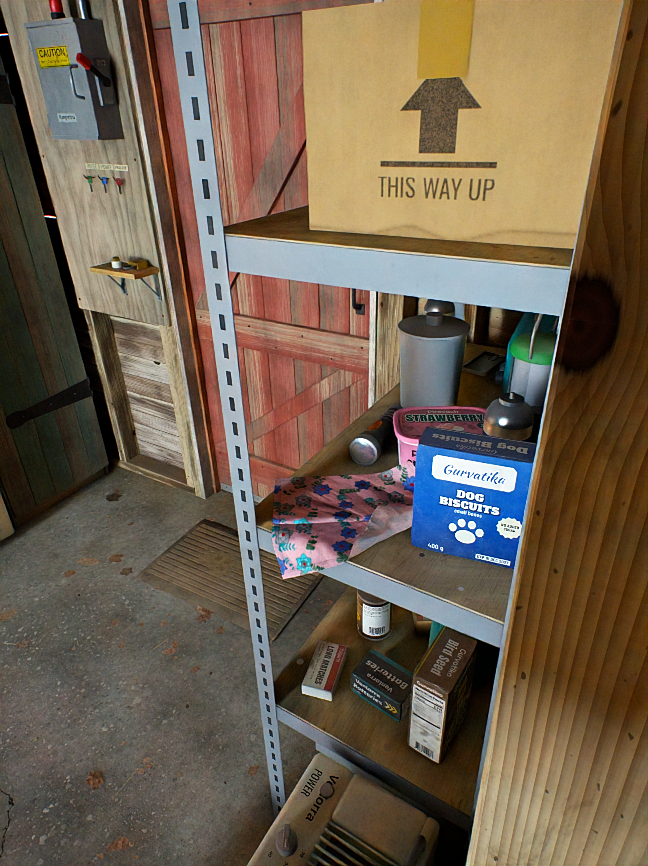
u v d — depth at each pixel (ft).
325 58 1.864
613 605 0.740
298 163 5.513
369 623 3.838
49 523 7.923
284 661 5.837
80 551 7.396
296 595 6.573
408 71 1.762
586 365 0.625
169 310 6.932
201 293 6.930
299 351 6.431
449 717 3.008
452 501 2.457
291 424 7.106
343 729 3.364
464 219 1.872
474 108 1.713
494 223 1.832
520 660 0.866
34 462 7.749
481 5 1.605
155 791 4.773
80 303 7.716
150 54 5.752
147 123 5.951
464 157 1.788
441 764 3.177
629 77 0.502
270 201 5.780
